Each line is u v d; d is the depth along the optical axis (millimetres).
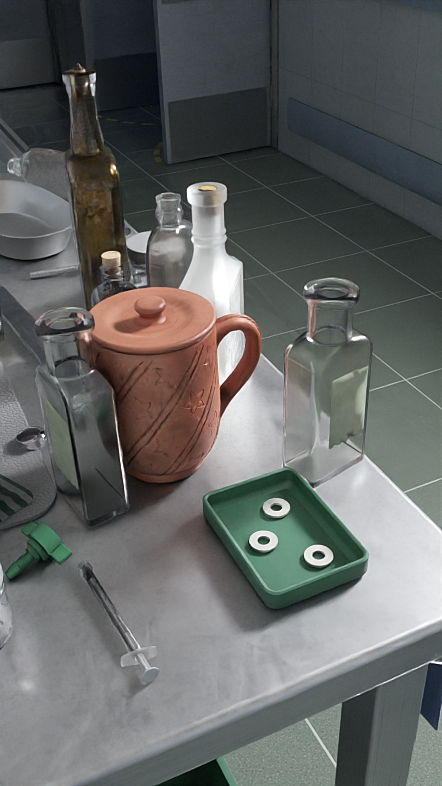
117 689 434
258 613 475
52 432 528
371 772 574
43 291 832
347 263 2981
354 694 460
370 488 564
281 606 473
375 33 3159
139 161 4035
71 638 464
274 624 468
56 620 475
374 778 581
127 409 526
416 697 546
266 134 4120
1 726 417
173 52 3695
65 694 433
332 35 3425
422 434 2112
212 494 541
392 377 2340
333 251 3071
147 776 413
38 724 418
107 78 4745
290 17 3685
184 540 527
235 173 3839
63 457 527
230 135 4031
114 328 523
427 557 508
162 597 487
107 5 4540
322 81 3590
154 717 420
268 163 3946
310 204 3479
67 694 433
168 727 414
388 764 579
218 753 431
